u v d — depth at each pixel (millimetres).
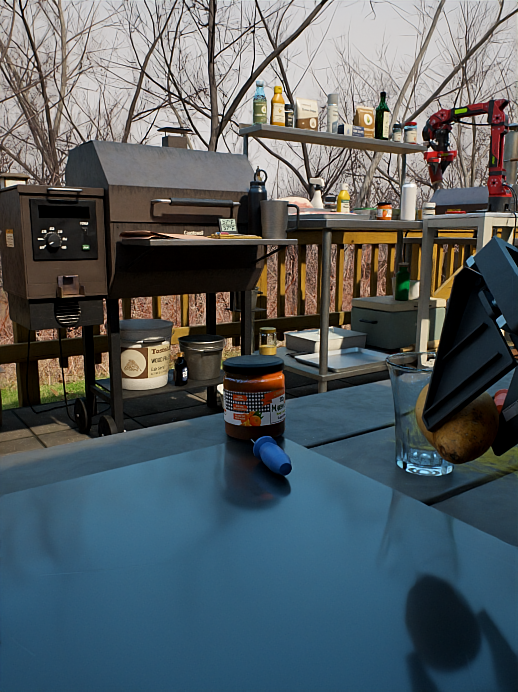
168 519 430
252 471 517
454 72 12106
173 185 2117
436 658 291
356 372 2589
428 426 375
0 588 346
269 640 303
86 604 331
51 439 2386
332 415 684
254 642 301
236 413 587
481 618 321
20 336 2789
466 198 3313
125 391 2314
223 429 633
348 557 381
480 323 366
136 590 344
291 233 3575
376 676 279
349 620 319
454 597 339
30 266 1914
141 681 275
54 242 1917
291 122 2801
